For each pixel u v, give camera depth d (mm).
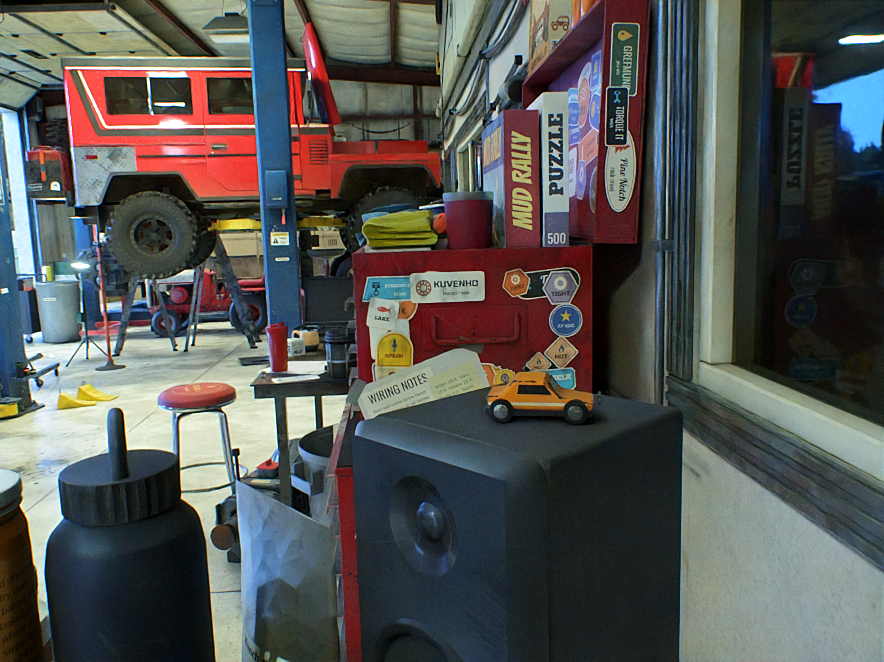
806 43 1778
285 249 6504
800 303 1868
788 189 1825
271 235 6465
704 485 1258
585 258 1427
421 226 1447
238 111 16602
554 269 1426
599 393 466
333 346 2797
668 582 486
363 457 464
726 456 1123
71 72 6749
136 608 409
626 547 446
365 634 486
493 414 457
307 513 3570
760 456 1016
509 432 438
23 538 441
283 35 6272
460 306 1426
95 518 409
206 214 8176
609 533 432
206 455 4833
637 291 1571
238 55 15370
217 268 11752
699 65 1225
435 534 427
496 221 1596
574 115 1913
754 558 1087
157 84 7610
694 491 1303
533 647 390
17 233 15400
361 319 1418
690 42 1211
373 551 468
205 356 8630
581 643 421
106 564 403
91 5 10046
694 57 1213
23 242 15432
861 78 1797
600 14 1489
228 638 2661
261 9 6204
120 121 6884
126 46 12298
